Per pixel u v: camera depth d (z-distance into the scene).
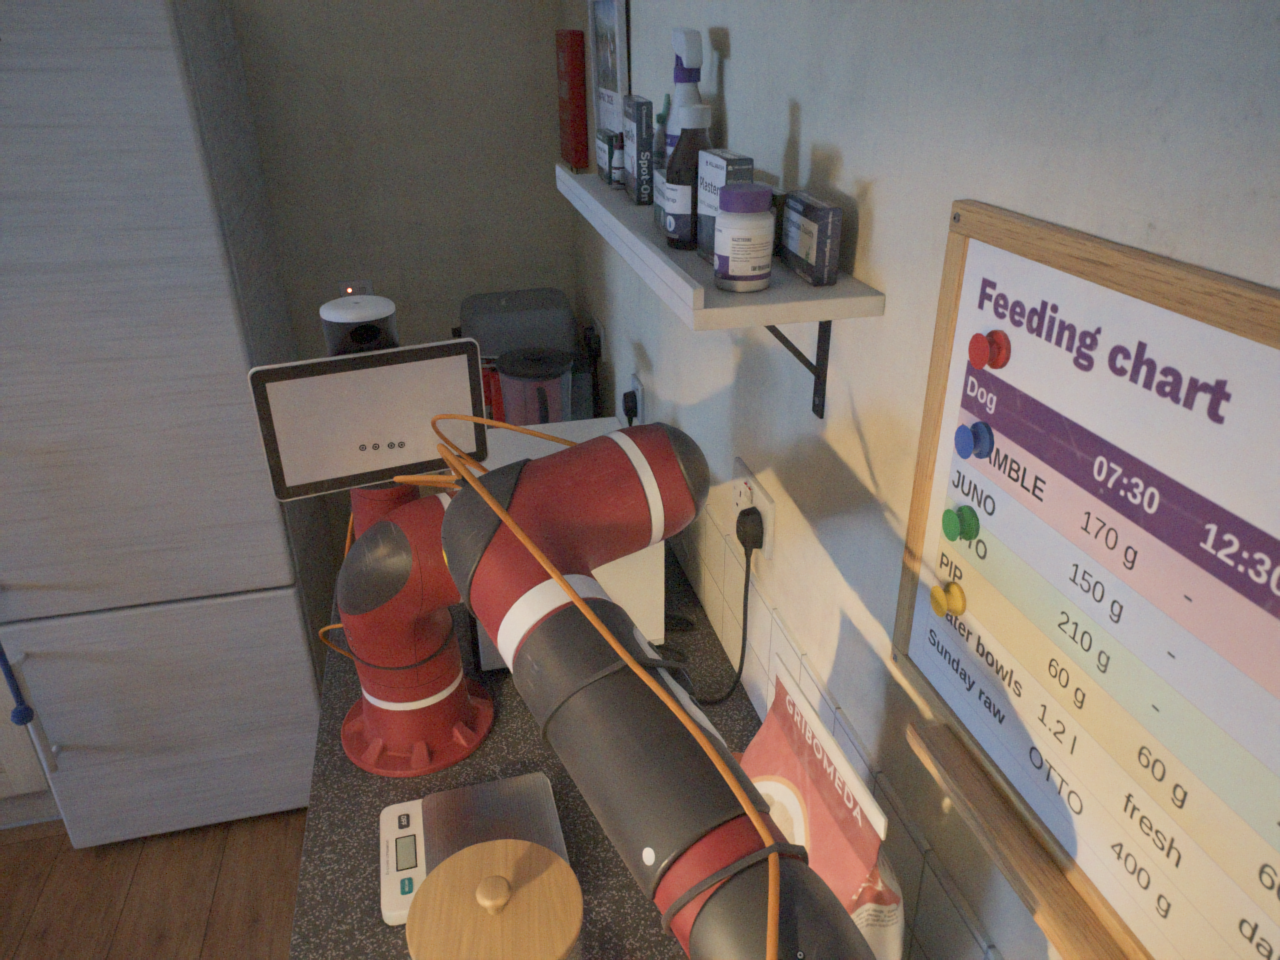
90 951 2.036
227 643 2.081
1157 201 0.516
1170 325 0.503
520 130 2.392
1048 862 0.652
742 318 0.807
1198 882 0.531
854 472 0.934
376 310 1.025
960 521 0.706
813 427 1.025
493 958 0.767
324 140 2.303
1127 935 0.589
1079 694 0.612
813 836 0.787
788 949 0.468
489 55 2.303
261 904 2.129
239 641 2.085
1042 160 0.605
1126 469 0.547
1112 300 0.543
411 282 2.495
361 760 1.238
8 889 2.186
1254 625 0.473
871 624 0.934
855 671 0.987
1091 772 0.610
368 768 1.229
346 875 1.086
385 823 1.126
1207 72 0.477
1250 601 0.473
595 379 2.306
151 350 1.777
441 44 2.269
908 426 0.815
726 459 1.361
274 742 2.222
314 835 1.140
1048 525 0.623
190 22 1.685
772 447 1.162
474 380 1.112
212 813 2.270
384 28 2.229
